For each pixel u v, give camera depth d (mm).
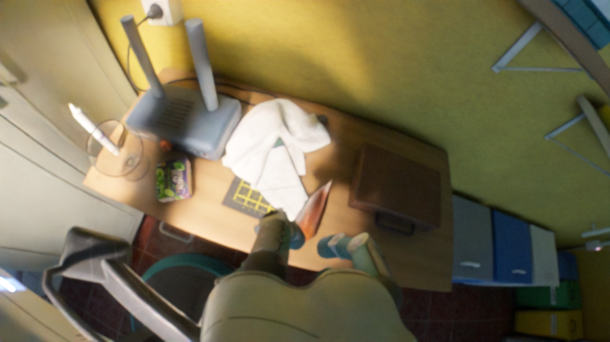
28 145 325
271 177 459
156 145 456
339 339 51
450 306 1087
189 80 553
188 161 439
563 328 661
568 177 457
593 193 448
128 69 380
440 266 436
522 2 107
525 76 298
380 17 334
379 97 513
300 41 431
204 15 405
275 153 479
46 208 412
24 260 332
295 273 1081
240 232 410
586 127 292
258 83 579
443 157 580
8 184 282
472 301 1112
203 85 371
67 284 792
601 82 110
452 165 657
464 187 751
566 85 254
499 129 449
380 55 408
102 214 682
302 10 363
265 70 531
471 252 662
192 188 430
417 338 985
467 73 363
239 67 538
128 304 55
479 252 666
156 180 423
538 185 564
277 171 463
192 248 1048
